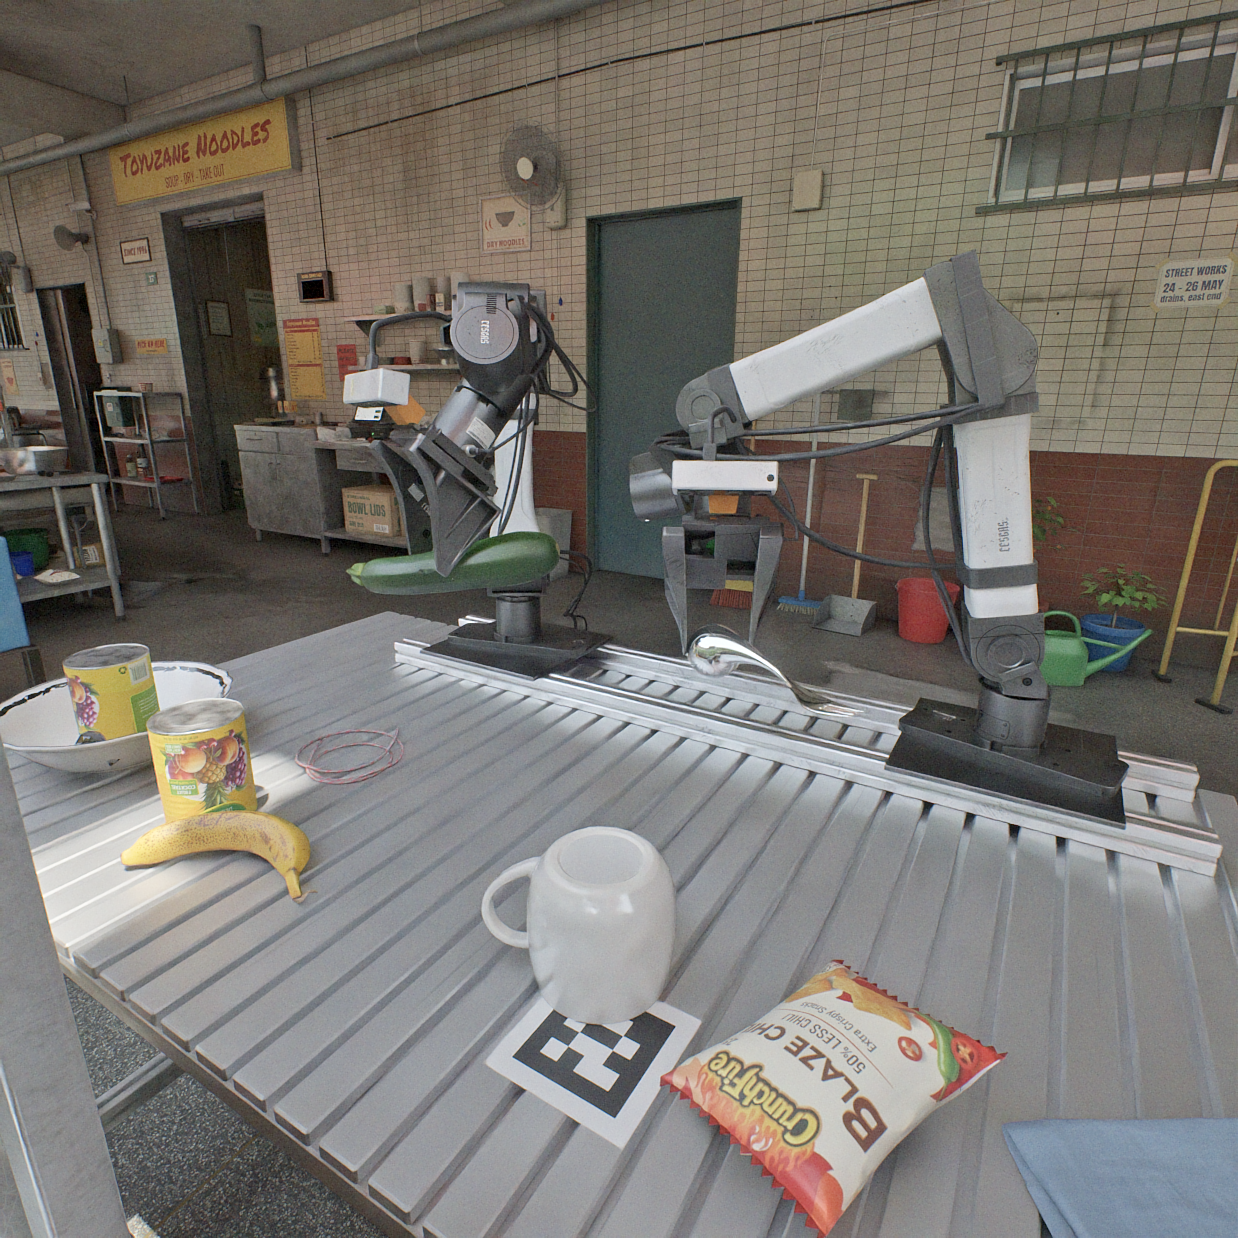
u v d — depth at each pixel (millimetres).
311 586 4447
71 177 6657
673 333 4233
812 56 3439
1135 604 3038
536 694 948
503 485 958
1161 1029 463
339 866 614
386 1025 461
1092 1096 418
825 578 4021
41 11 4523
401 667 1054
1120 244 3040
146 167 5949
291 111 5087
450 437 661
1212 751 2479
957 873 631
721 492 644
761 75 3569
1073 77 2959
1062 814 642
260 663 1065
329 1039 451
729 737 821
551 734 853
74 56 5136
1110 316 3115
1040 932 545
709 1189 379
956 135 3232
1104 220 3047
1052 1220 352
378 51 4208
